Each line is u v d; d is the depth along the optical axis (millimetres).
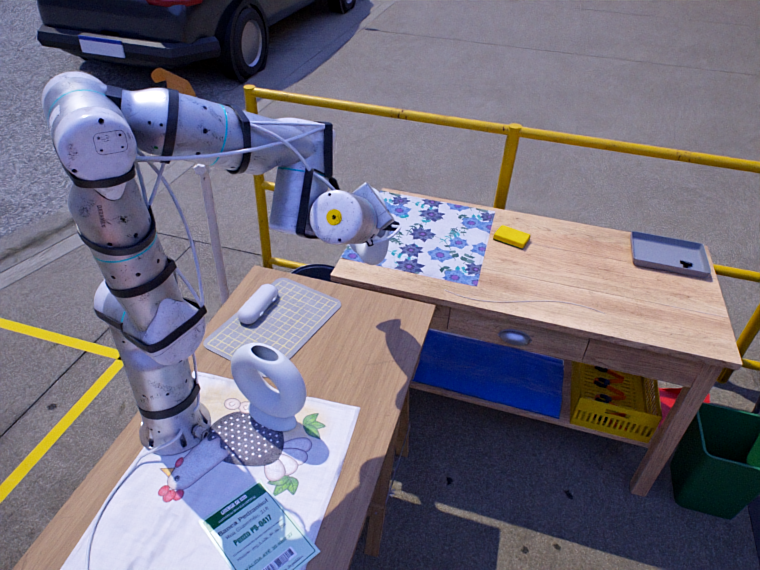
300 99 2245
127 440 1282
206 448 1271
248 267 2980
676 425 1762
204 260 3016
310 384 1430
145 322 978
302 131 1018
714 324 1659
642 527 1911
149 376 1118
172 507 1158
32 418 2180
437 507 1944
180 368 1159
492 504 1960
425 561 1797
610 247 1960
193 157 890
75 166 748
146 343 994
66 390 2293
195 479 1209
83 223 832
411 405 2290
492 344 2267
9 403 2232
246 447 1276
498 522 1909
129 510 1149
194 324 1032
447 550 1828
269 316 1622
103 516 1137
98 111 741
